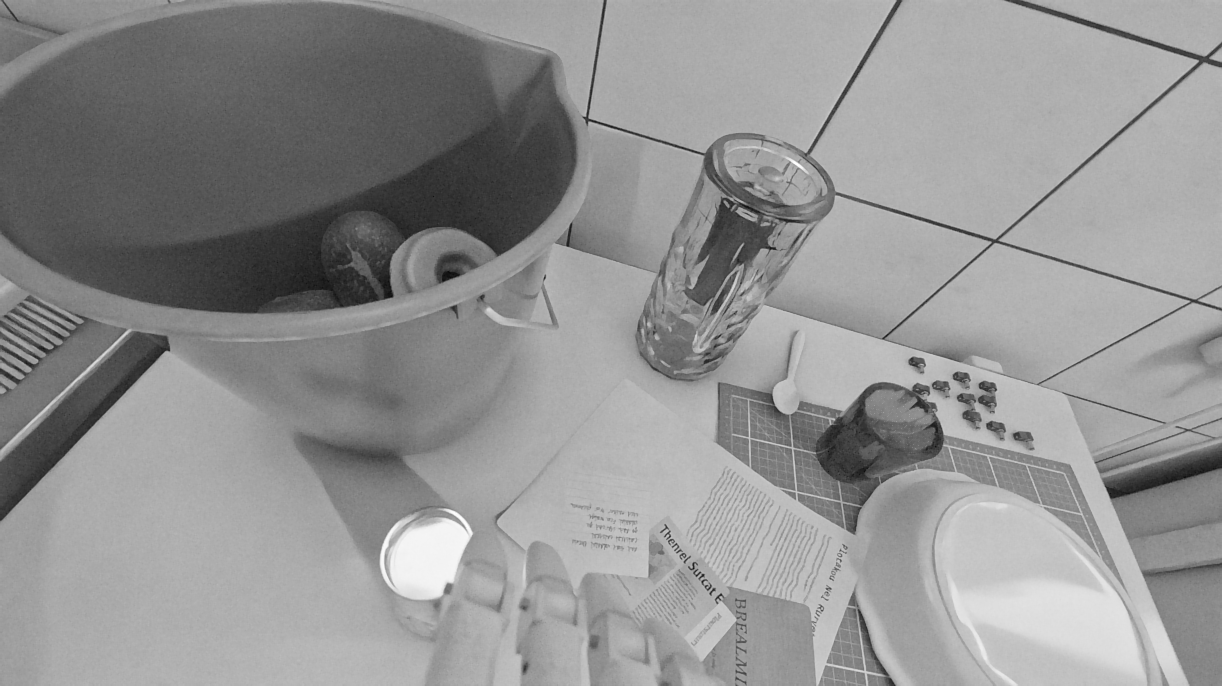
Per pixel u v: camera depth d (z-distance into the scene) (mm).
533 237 240
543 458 462
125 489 385
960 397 599
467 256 429
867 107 467
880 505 482
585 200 628
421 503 419
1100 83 412
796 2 414
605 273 618
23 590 338
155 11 292
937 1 393
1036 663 379
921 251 579
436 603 291
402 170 440
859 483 507
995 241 550
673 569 423
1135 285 554
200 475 400
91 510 373
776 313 633
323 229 450
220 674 332
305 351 221
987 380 633
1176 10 366
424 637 351
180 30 303
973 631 384
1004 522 446
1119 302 576
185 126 327
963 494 456
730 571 431
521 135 378
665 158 556
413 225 483
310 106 379
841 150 505
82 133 270
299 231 434
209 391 441
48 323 429
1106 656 392
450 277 464
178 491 391
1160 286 548
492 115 381
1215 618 686
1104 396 703
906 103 457
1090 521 533
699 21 440
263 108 361
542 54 352
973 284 601
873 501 485
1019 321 630
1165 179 460
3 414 400
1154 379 658
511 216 428
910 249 581
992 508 453
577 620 117
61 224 245
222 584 361
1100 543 519
